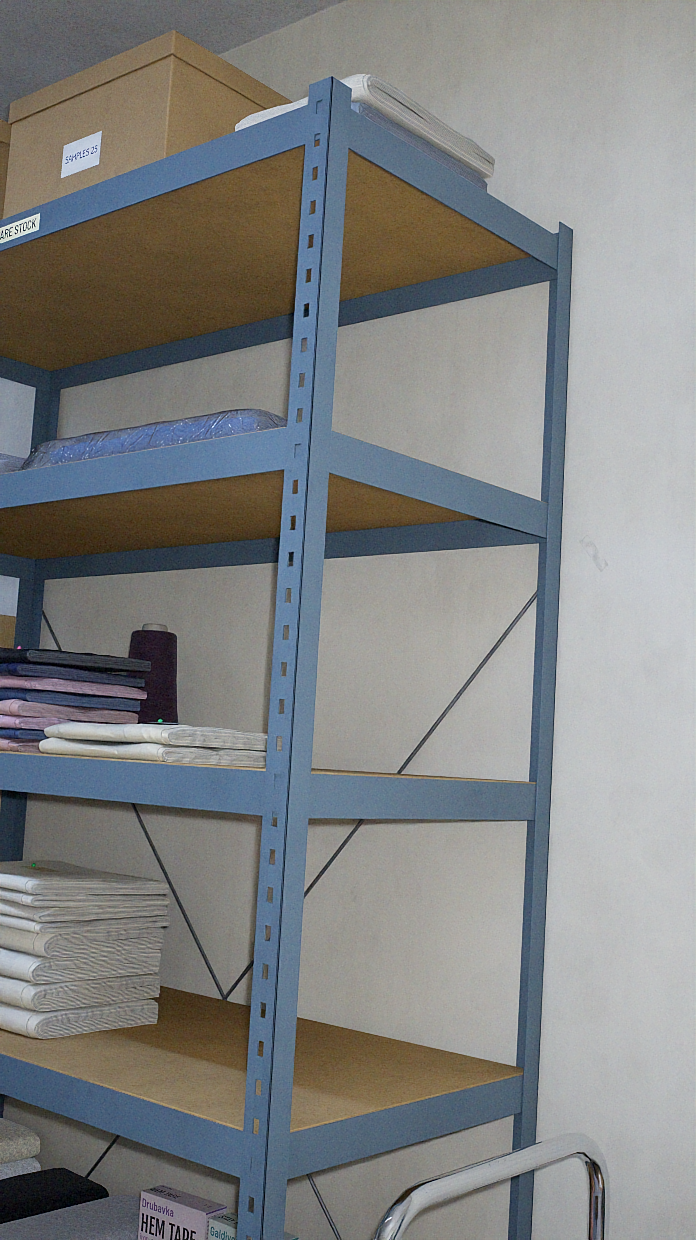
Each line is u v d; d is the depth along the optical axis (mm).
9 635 2632
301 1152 1424
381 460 1558
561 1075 1762
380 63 2199
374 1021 1974
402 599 2034
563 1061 1763
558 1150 1501
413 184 1619
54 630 2589
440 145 1773
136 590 2443
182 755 1649
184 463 1594
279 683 1447
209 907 2225
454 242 1894
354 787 1506
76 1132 2377
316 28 2310
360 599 2089
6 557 2578
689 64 1816
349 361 2164
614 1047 1717
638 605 1771
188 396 2413
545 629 1811
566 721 1822
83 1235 1984
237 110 1899
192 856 2266
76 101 1932
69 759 1670
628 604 1781
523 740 1863
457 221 1820
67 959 1833
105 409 2567
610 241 1866
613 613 1794
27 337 2452
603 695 1790
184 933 2256
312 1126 1443
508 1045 1820
